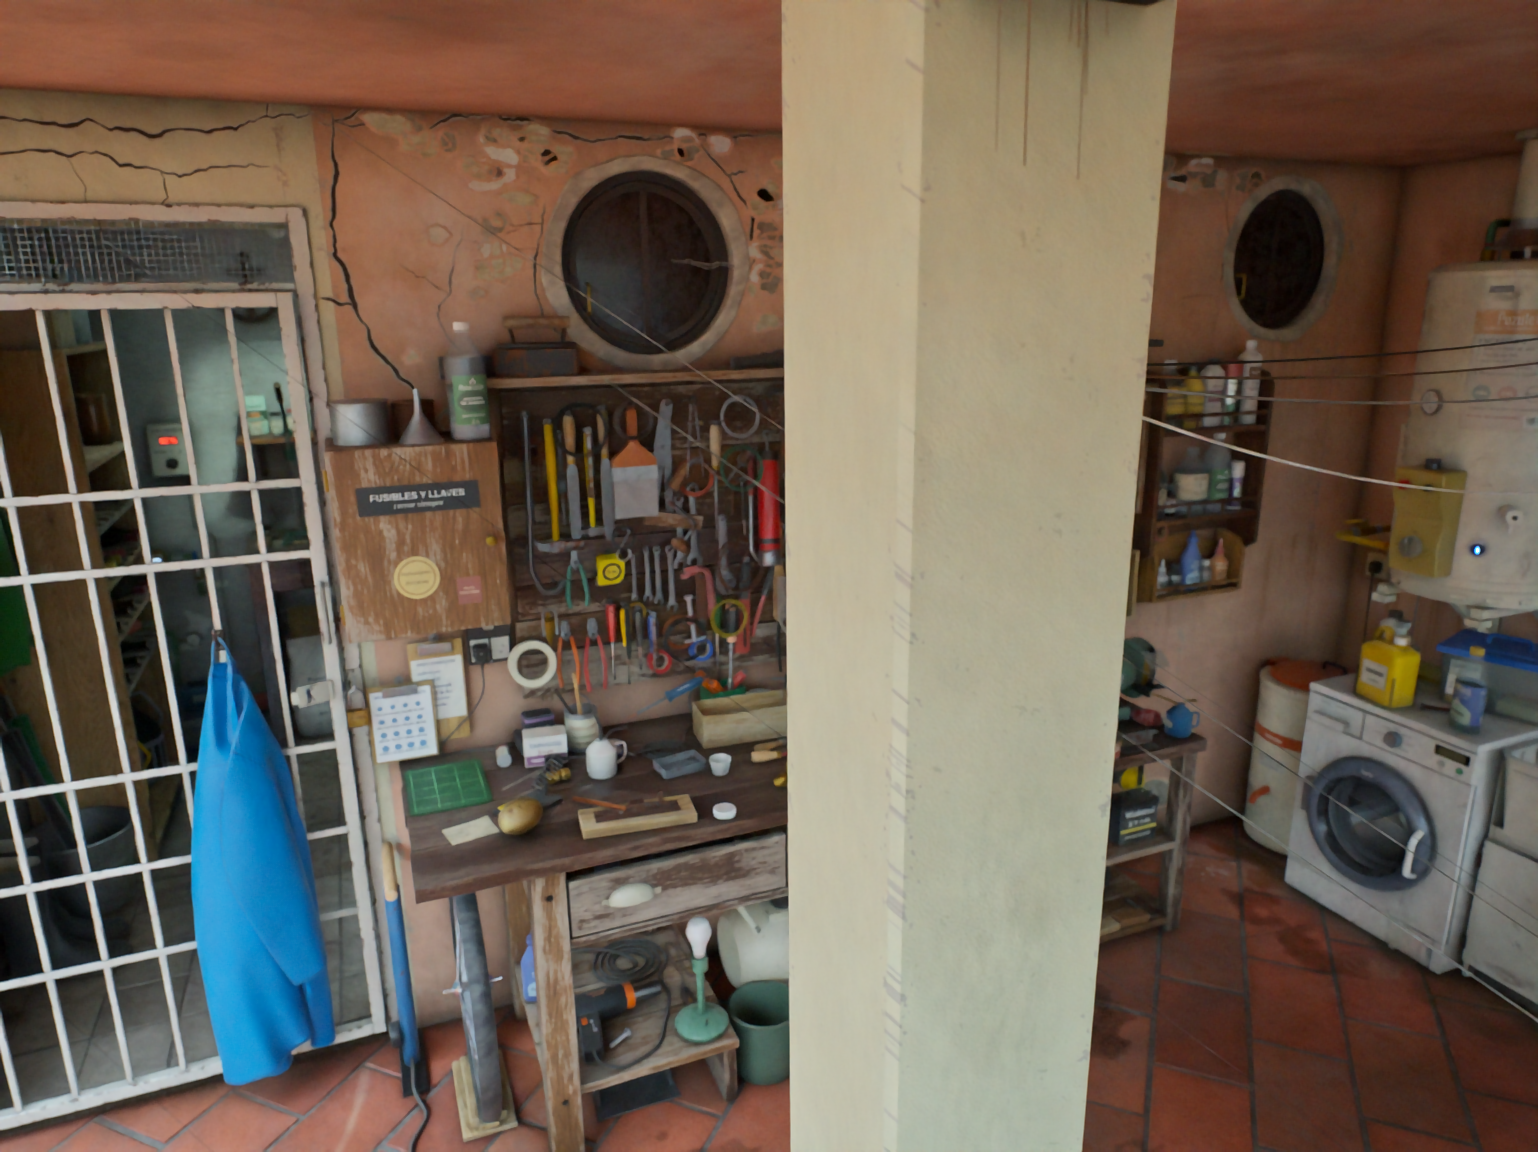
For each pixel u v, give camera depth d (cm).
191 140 201.7
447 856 202.9
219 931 225.8
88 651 321.5
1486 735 267.5
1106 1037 259.0
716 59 173.3
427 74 181.9
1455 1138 226.8
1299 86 201.0
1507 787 262.5
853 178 63.8
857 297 65.1
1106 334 65.5
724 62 175.5
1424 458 274.8
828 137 66.4
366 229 217.3
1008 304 62.2
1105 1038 258.6
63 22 146.7
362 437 209.8
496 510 218.4
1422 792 277.3
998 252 61.0
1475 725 266.5
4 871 280.5
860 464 67.2
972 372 62.3
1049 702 71.0
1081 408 66.1
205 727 219.2
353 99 202.7
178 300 203.8
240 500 454.0
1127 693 305.1
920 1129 75.9
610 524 244.0
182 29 151.0
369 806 245.9
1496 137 268.4
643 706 268.6
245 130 204.8
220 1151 227.0
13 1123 228.4
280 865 227.8
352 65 174.5
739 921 261.0
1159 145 63.7
